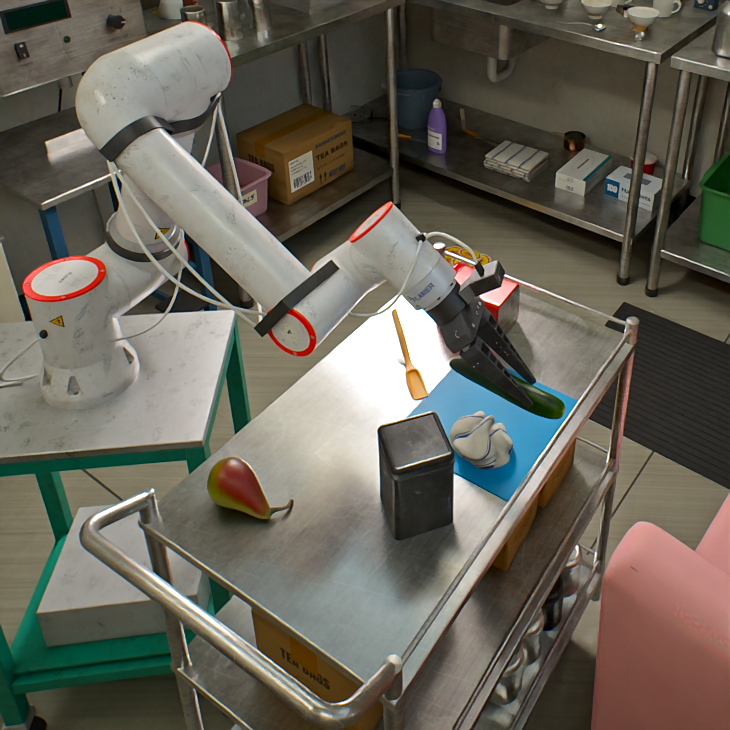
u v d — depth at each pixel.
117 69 1.102
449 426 1.278
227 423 2.351
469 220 3.292
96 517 1.049
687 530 2.079
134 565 0.983
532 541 1.473
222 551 1.093
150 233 1.373
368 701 0.877
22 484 2.175
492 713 1.518
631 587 1.011
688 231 2.894
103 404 1.381
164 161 1.082
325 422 1.283
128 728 1.686
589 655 1.810
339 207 3.358
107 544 1.007
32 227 2.645
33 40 1.998
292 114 3.153
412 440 1.089
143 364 1.463
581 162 3.186
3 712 1.589
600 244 3.163
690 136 3.128
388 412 1.303
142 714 1.706
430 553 1.093
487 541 1.075
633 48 2.515
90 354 1.351
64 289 1.306
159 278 1.447
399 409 1.309
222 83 1.248
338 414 1.298
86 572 1.615
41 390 1.387
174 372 1.446
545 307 1.537
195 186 1.085
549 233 3.222
